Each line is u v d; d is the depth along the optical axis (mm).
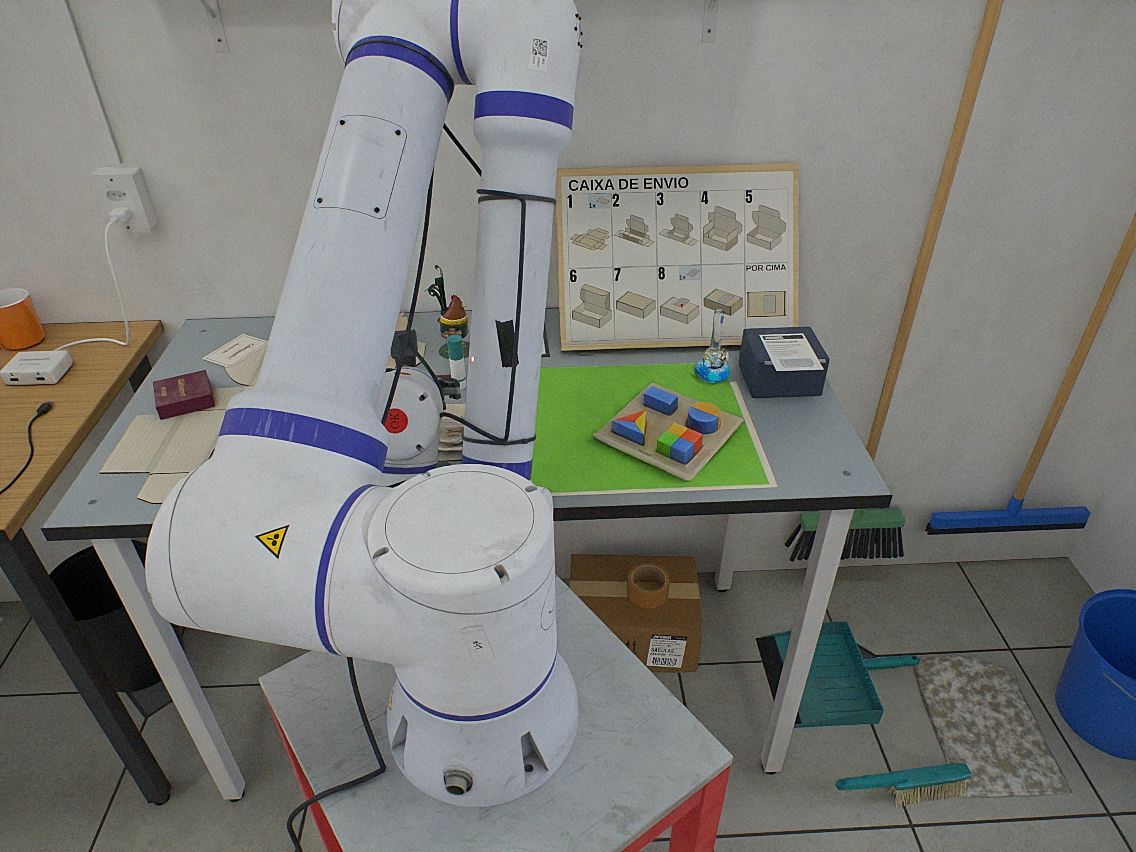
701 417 1222
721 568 1982
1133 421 1858
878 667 1796
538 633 692
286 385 735
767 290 1453
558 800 765
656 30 1309
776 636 1919
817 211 1511
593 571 1885
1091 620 1733
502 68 845
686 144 1423
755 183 1431
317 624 672
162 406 1283
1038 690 1797
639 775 785
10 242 1469
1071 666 1689
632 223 1430
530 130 854
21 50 1280
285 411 710
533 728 751
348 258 774
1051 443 1886
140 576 1232
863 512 1942
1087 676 1628
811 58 1347
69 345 1481
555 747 775
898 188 1492
